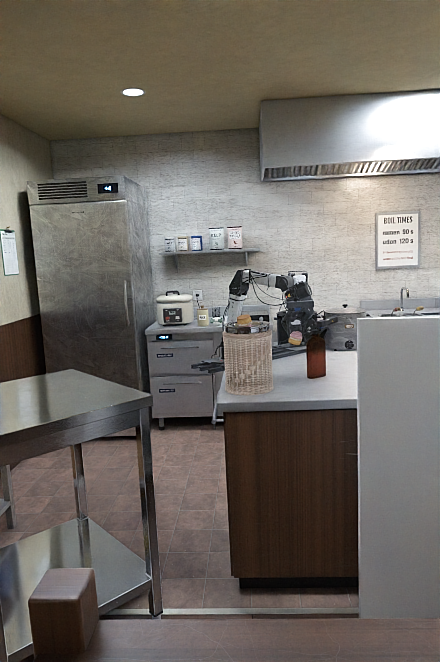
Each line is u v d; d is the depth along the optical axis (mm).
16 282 3688
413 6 2235
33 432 1560
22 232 3817
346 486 1986
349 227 4396
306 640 343
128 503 2956
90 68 2784
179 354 3994
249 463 1992
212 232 4357
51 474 3406
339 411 1941
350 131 3520
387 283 4452
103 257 3742
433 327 1231
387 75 3133
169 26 2317
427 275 4424
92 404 1758
